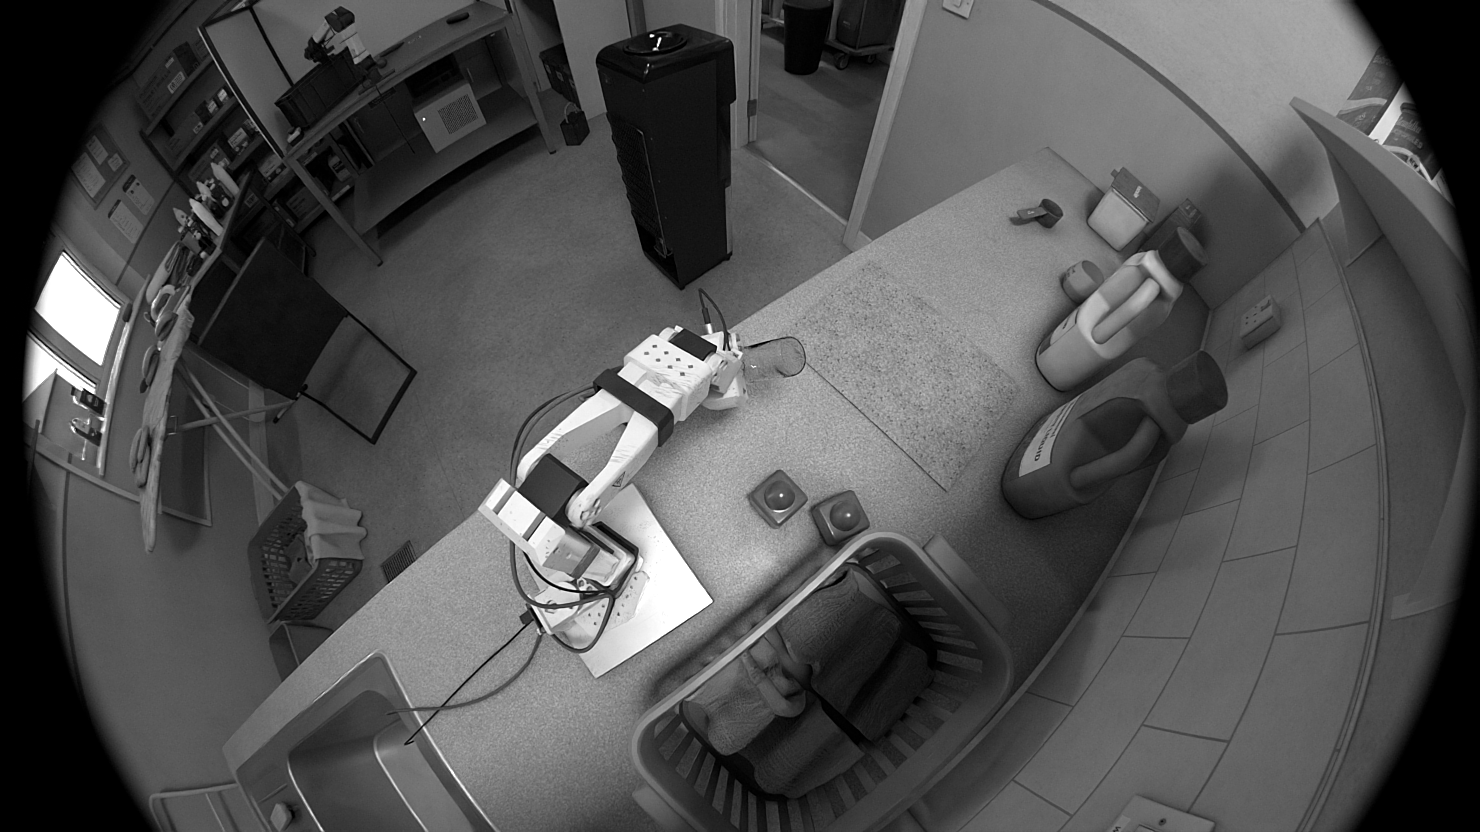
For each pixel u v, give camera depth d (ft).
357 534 3.888
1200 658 0.662
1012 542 1.516
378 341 5.022
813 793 1.165
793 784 1.074
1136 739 0.651
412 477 4.414
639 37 2.821
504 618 1.358
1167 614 0.929
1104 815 0.519
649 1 4.976
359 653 1.217
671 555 1.437
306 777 0.921
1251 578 0.658
